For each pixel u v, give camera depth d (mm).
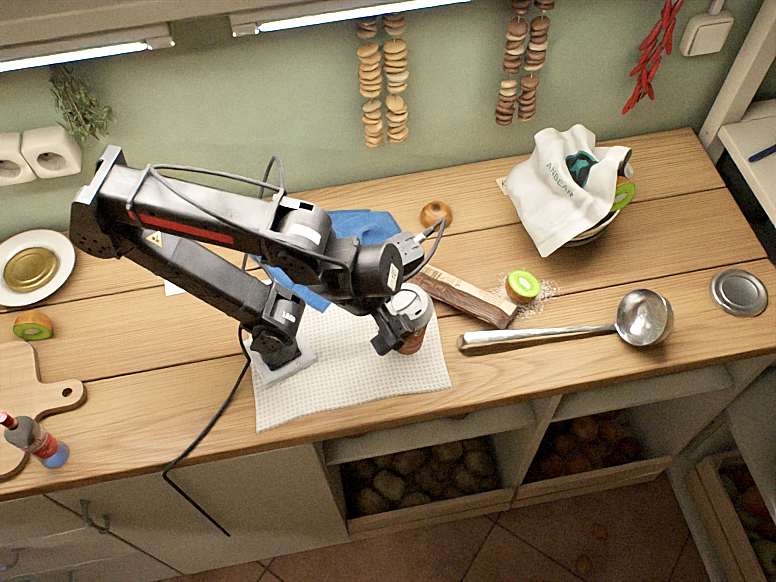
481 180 1228
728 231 1147
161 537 1291
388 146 1179
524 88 1059
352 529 1541
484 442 1715
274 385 1027
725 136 1205
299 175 1199
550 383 1013
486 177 1231
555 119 1200
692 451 1669
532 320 1071
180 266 845
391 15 900
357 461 1667
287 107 1064
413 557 1693
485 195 1209
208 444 983
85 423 1008
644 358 1029
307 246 732
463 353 1045
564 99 1162
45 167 1030
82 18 614
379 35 983
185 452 972
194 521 1243
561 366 1027
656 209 1178
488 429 1220
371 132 1070
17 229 1182
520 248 1145
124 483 1013
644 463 1560
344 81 1042
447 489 1656
